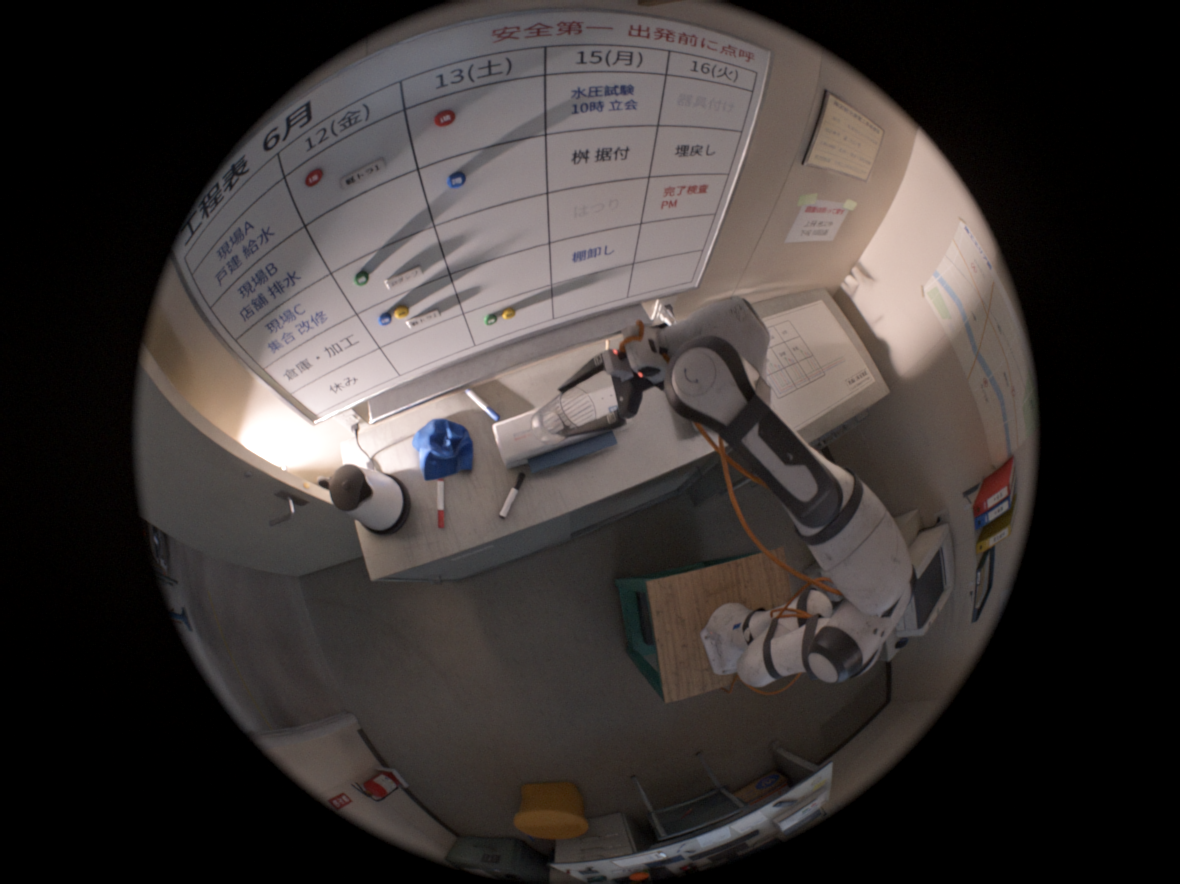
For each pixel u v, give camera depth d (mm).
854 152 592
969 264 538
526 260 753
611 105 451
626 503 1580
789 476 355
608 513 1647
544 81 369
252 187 239
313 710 1315
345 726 1200
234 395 620
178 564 1357
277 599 1585
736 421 380
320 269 515
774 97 444
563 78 372
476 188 537
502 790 1292
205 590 1415
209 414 587
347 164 360
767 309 1325
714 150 599
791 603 688
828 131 525
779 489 363
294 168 288
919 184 586
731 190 728
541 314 945
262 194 277
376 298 656
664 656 935
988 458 736
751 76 376
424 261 636
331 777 605
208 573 1496
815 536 357
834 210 893
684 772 1370
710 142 575
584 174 592
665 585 1009
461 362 978
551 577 1781
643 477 1063
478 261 700
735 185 711
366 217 479
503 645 1649
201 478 521
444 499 1020
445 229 591
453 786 1263
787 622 640
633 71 378
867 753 829
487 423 1102
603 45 306
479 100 368
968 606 738
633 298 1032
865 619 340
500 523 1005
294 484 828
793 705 1503
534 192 595
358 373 824
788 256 1103
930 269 843
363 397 915
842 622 363
